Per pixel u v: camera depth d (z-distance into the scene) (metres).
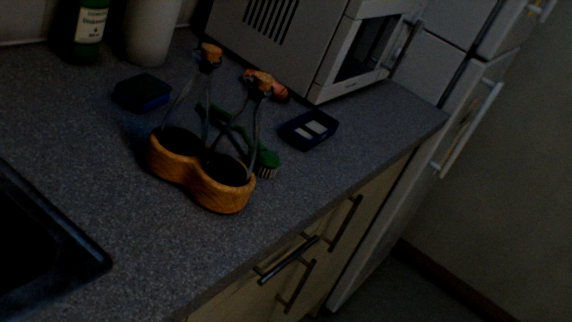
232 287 0.951
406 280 2.440
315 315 2.048
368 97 1.477
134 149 0.897
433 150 1.679
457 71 1.599
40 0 1.021
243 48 1.329
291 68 1.273
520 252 2.268
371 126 1.326
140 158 0.883
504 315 2.372
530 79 2.082
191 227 0.793
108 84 1.035
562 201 2.132
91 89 0.999
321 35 1.211
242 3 1.298
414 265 2.539
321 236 1.282
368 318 2.150
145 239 0.739
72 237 0.692
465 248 2.389
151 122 0.982
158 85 1.035
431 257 2.485
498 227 2.290
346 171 1.097
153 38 1.115
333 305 2.025
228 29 1.338
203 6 1.427
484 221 2.314
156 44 1.126
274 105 1.224
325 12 1.193
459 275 2.435
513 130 2.161
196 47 1.329
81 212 0.737
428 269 2.507
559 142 2.085
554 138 2.090
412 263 2.542
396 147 1.279
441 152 1.852
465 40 1.545
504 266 2.318
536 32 2.031
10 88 0.910
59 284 0.627
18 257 0.724
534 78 2.074
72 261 0.661
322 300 1.997
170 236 0.762
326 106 1.325
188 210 0.821
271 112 1.190
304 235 1.067
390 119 1.406
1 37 1.000
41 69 0.992
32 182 0.749
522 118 2.132
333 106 1.340
